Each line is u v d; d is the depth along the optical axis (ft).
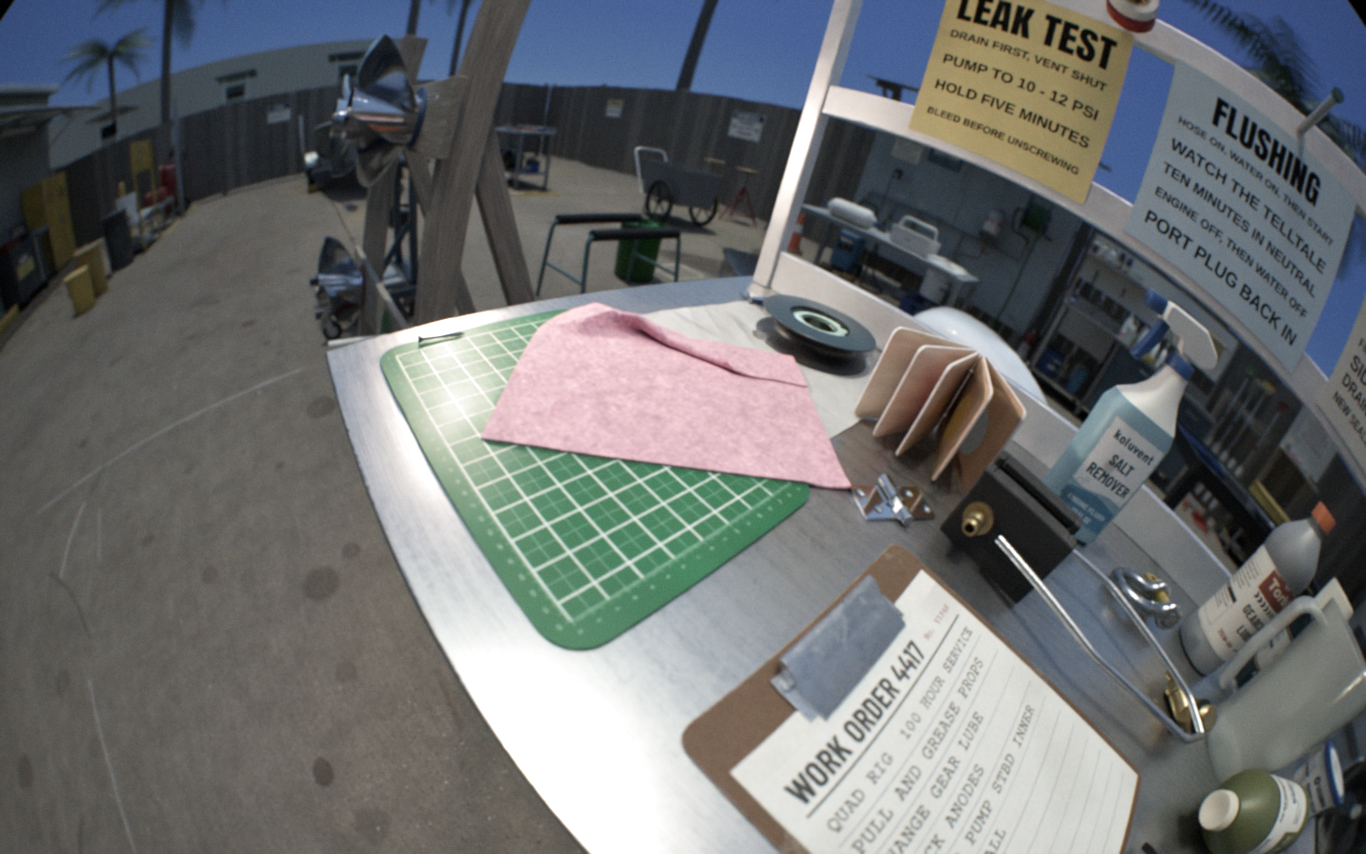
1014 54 1.032
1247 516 2.149
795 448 1.281
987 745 0.651
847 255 14.552
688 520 0.987
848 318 1.983
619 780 0.561
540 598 0.764
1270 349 0.676
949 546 1.110
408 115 2.211
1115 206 1.049
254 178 16.060
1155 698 0.748
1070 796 0.542
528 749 0.566
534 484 0.969
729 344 1.691
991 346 4.555
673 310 1.882
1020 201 10.856
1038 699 0.739
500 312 1.583
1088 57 0.807
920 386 1.358
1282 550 0.560
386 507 0.830
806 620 0.855
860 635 0.810
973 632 0.872
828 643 0.770
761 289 2.411
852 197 15.998
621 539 0.909
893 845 0.501
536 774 0.539
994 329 13.942
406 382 1.140
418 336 1.281
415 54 3.091
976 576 1.039
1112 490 1.110
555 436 1.085
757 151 18.075
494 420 1.087
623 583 0.830
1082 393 11.510
